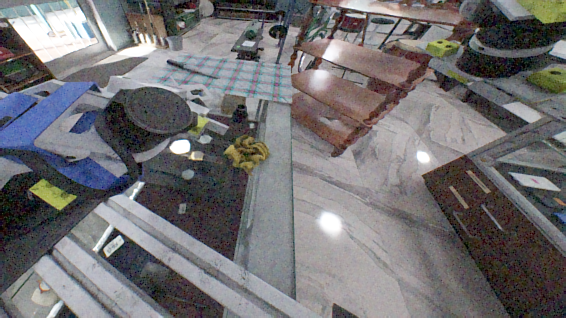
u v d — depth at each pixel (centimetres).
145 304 21.1
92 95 18.2
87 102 17.3
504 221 78.5
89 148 14.4
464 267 86.8
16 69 151.4
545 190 82.1
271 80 71.0
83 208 28.6
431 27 230.3
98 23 250.7
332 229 97.6
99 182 16.0
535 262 68.4
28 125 12.1
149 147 16.3
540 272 66.9
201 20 463.8
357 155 137.8
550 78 20.9
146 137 14.2
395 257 88.9
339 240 93.7
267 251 28.4
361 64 102.8
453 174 101.2
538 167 90.8
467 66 25.5
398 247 92.2
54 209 27.6
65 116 15.2
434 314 74.4
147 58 263.7
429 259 88.7
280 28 218.6
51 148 12.8
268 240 29.6
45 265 23.4
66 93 15.7
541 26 17.6
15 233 25.0
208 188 53.8
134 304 21.0
